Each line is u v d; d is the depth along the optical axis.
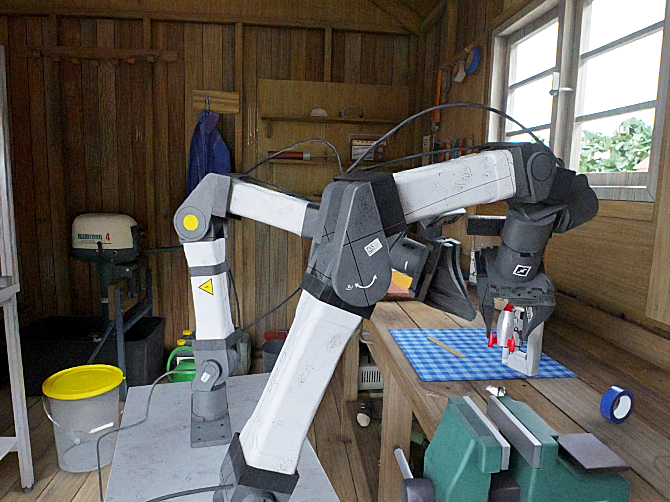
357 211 0.440
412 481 0.501
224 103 2.980
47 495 1.775
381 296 0.463
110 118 2.983
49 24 2.816
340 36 3.059
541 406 0.814
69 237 3.072
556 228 0.587
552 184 0.525
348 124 3.092
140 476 0.677
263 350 2.624
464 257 2.164
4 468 1.927
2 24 2.828
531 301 0.601
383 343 1.151
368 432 1.929
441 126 2.533
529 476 0.475
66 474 1.912
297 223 0.754
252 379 1.033
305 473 0.700
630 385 0.909
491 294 0.611
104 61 2.850
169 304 3.212
